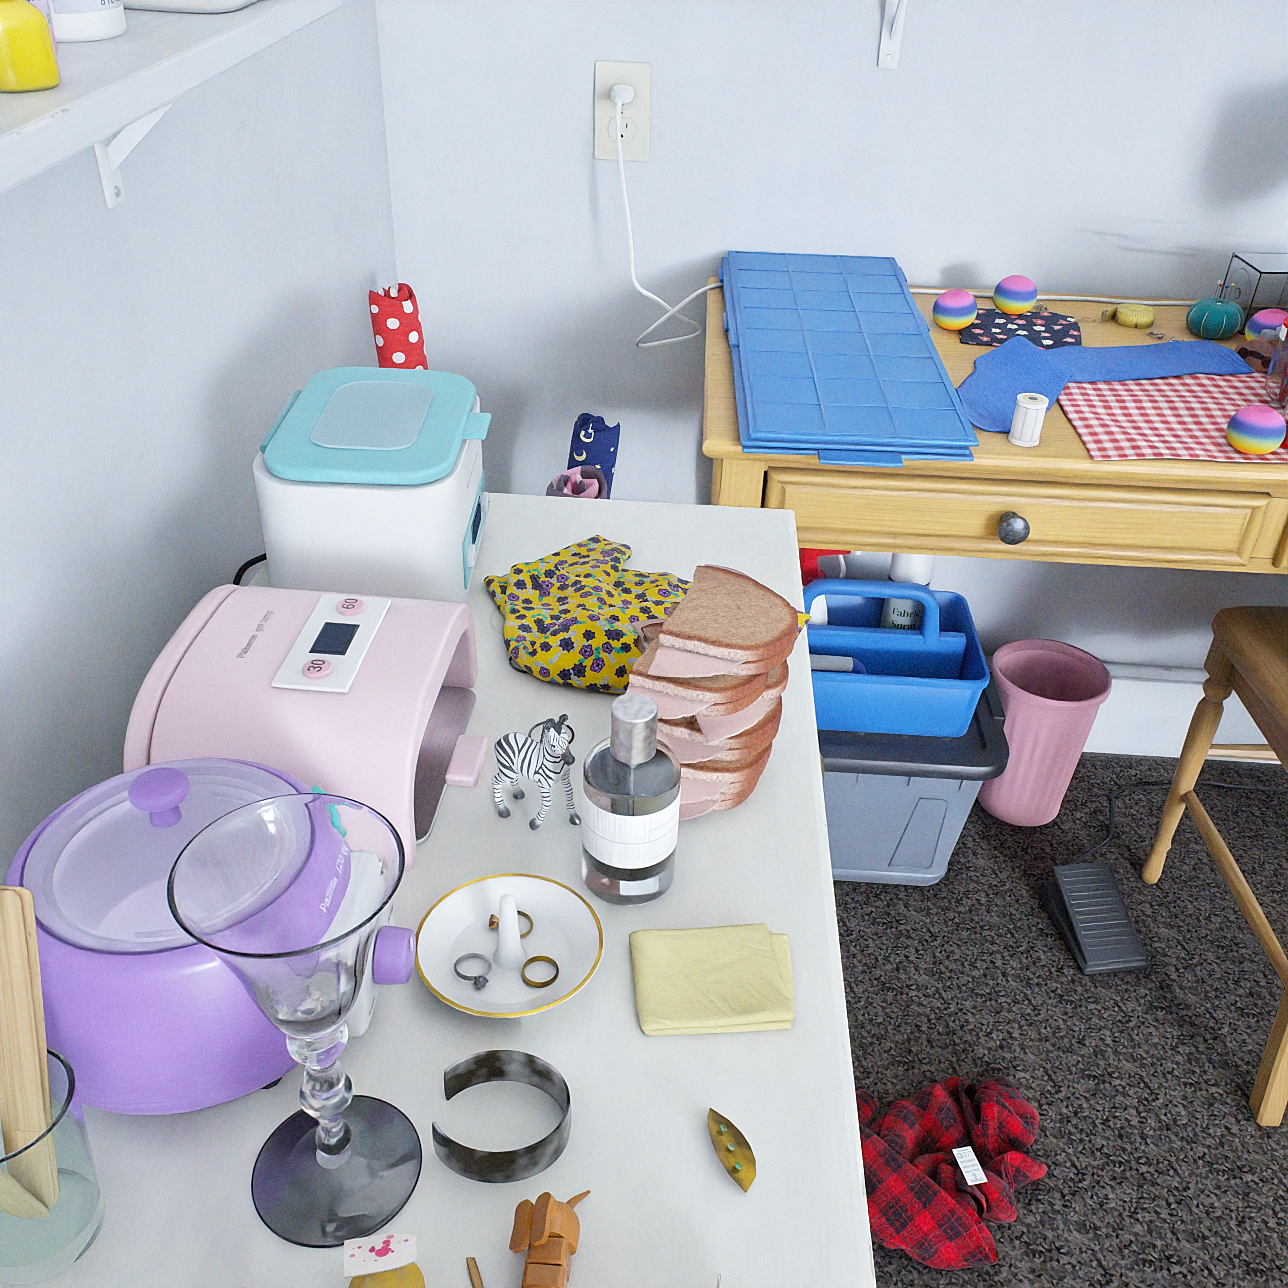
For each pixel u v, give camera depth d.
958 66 1.526
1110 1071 1.548
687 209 1.633
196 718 0.707
